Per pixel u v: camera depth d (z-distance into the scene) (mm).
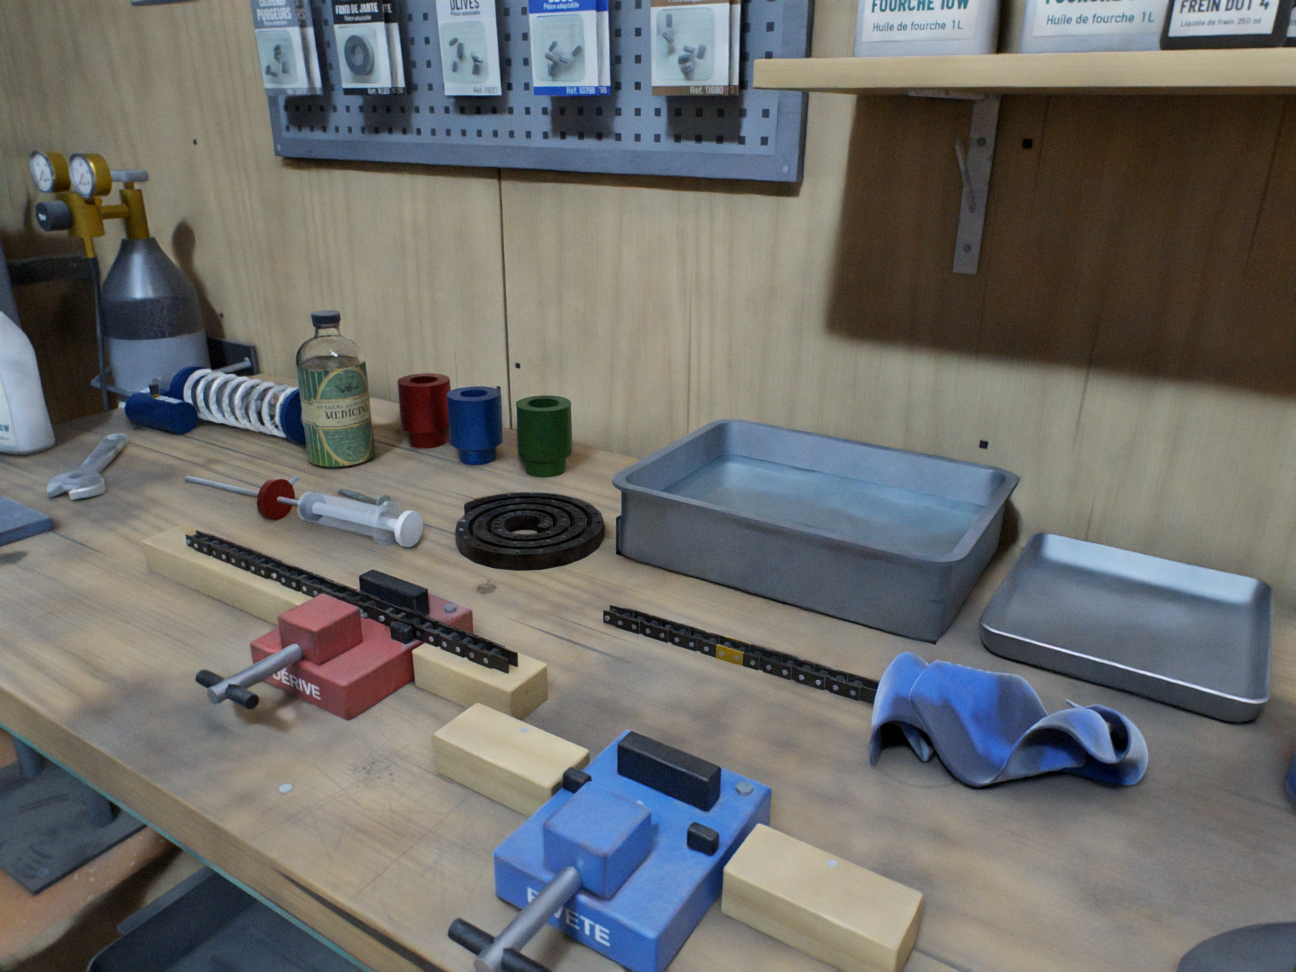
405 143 1183
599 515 916
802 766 591
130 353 1403
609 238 1082
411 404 1113
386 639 670
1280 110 718
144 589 798
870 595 739
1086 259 822
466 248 1204
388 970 482
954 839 532
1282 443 784
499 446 1150
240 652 707
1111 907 488
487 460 1093
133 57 1452
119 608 767
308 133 1271
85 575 821
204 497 989
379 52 1102
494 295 1202
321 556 861
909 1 743
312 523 930
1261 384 779
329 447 1057
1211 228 765
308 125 1266
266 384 1158
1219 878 507
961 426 926
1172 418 823
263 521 933
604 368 1143
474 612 768
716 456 1008
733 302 1021
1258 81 545
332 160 1286
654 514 827
